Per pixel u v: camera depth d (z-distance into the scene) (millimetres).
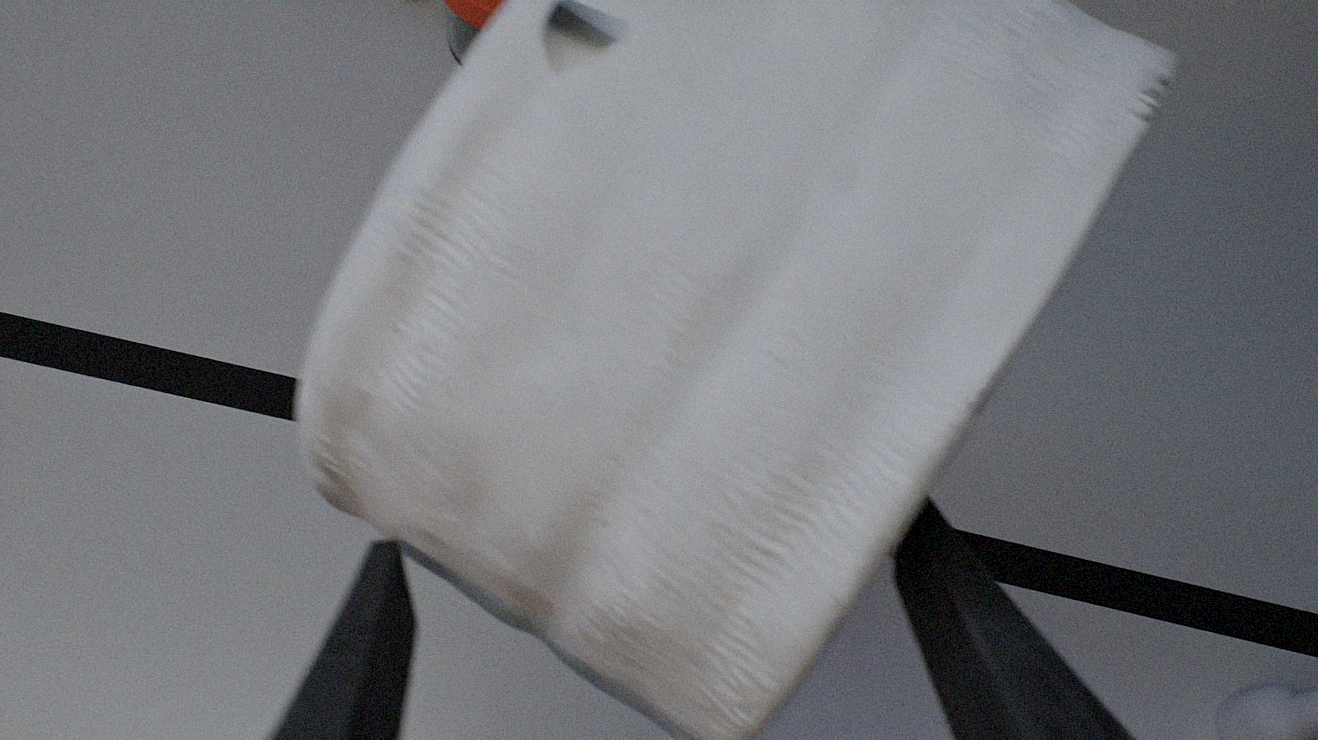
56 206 429
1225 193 513
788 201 129
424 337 134
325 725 119
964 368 124
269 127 459
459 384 133
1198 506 435
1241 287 488
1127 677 398
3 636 355
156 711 350
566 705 367
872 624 394
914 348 126
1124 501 431
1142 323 472
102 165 440
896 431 123
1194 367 465
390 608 141
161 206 435
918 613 147
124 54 466
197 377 403
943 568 136
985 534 417
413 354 135
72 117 448
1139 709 393
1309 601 422
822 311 125
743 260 127
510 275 130
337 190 449
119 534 374
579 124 132
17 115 445
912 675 388
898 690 384
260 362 410
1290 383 468
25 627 357
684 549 127
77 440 387
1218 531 431
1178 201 507
